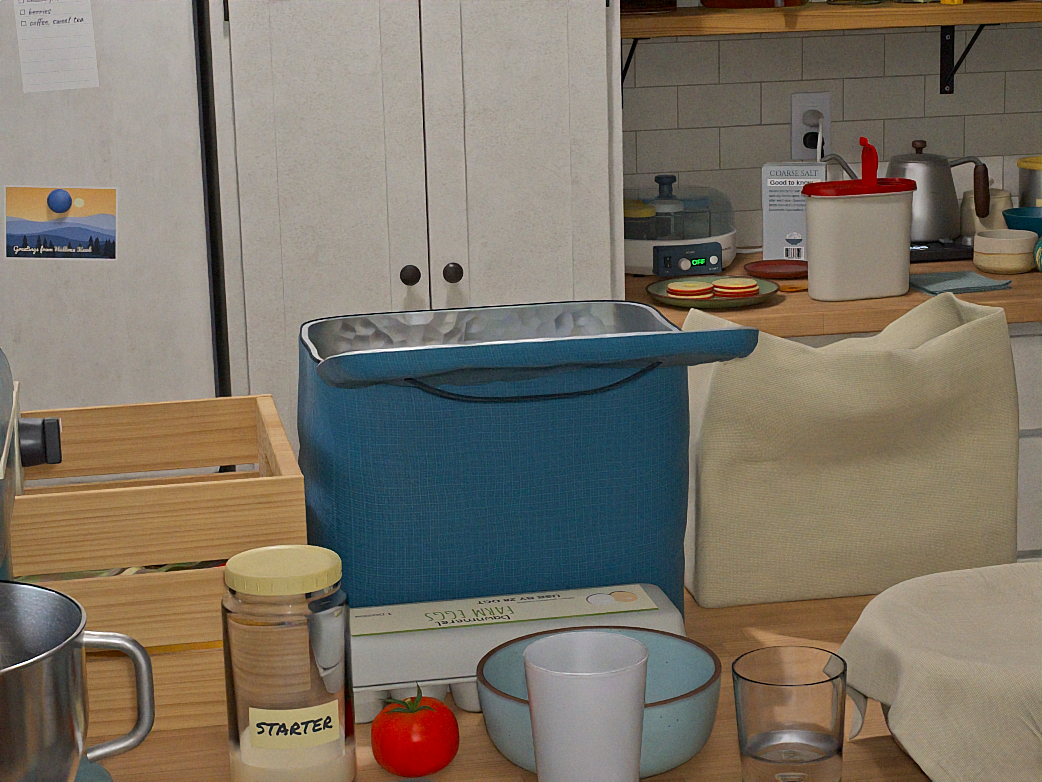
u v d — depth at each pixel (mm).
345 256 3281
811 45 3922
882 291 3472
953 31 3957
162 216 3072
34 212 3041
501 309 2065
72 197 3045
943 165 3834
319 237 3269
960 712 1521
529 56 3265
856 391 1979
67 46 3001
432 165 3267
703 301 3389
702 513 2022
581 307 2079
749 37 3900
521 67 3267
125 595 1755
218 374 3848
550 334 2083
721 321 2051
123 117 3034
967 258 3806
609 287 3354
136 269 3082
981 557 2074
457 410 1853
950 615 1675
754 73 3915
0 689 1339
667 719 1607
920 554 2057
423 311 2057
